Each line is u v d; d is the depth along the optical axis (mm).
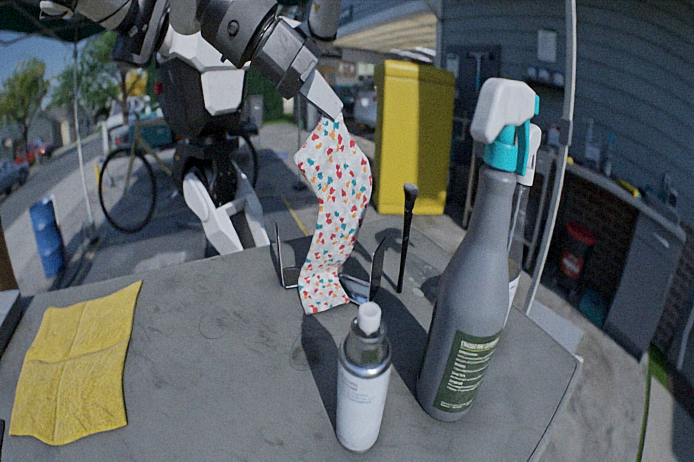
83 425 173
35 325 250
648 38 636
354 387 207
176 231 2357
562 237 1923
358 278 520
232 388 301
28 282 1207
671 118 603
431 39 5555
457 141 3097
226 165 690
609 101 1237
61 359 230
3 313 200
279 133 7628
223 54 277
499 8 2122
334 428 270
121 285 432
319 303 442
